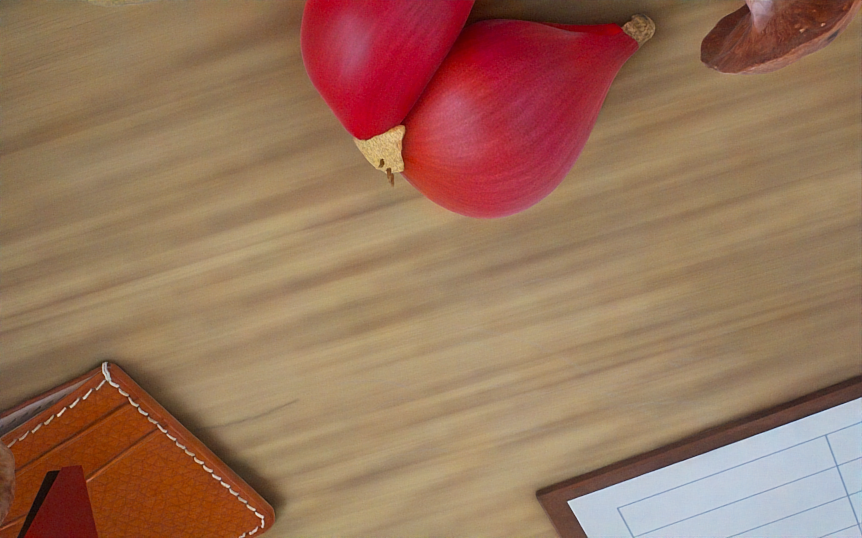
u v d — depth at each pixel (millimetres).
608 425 496
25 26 377
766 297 471
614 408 491
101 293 433
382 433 483
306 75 399
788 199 448
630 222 445
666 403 493
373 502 502
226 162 412
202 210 420
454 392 477
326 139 412
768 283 468
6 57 382
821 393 498
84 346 444
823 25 371
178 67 392
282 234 430
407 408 478
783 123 431
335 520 505
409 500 504
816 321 481
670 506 518
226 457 480
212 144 408
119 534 487
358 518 506
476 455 495
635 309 466
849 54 419
